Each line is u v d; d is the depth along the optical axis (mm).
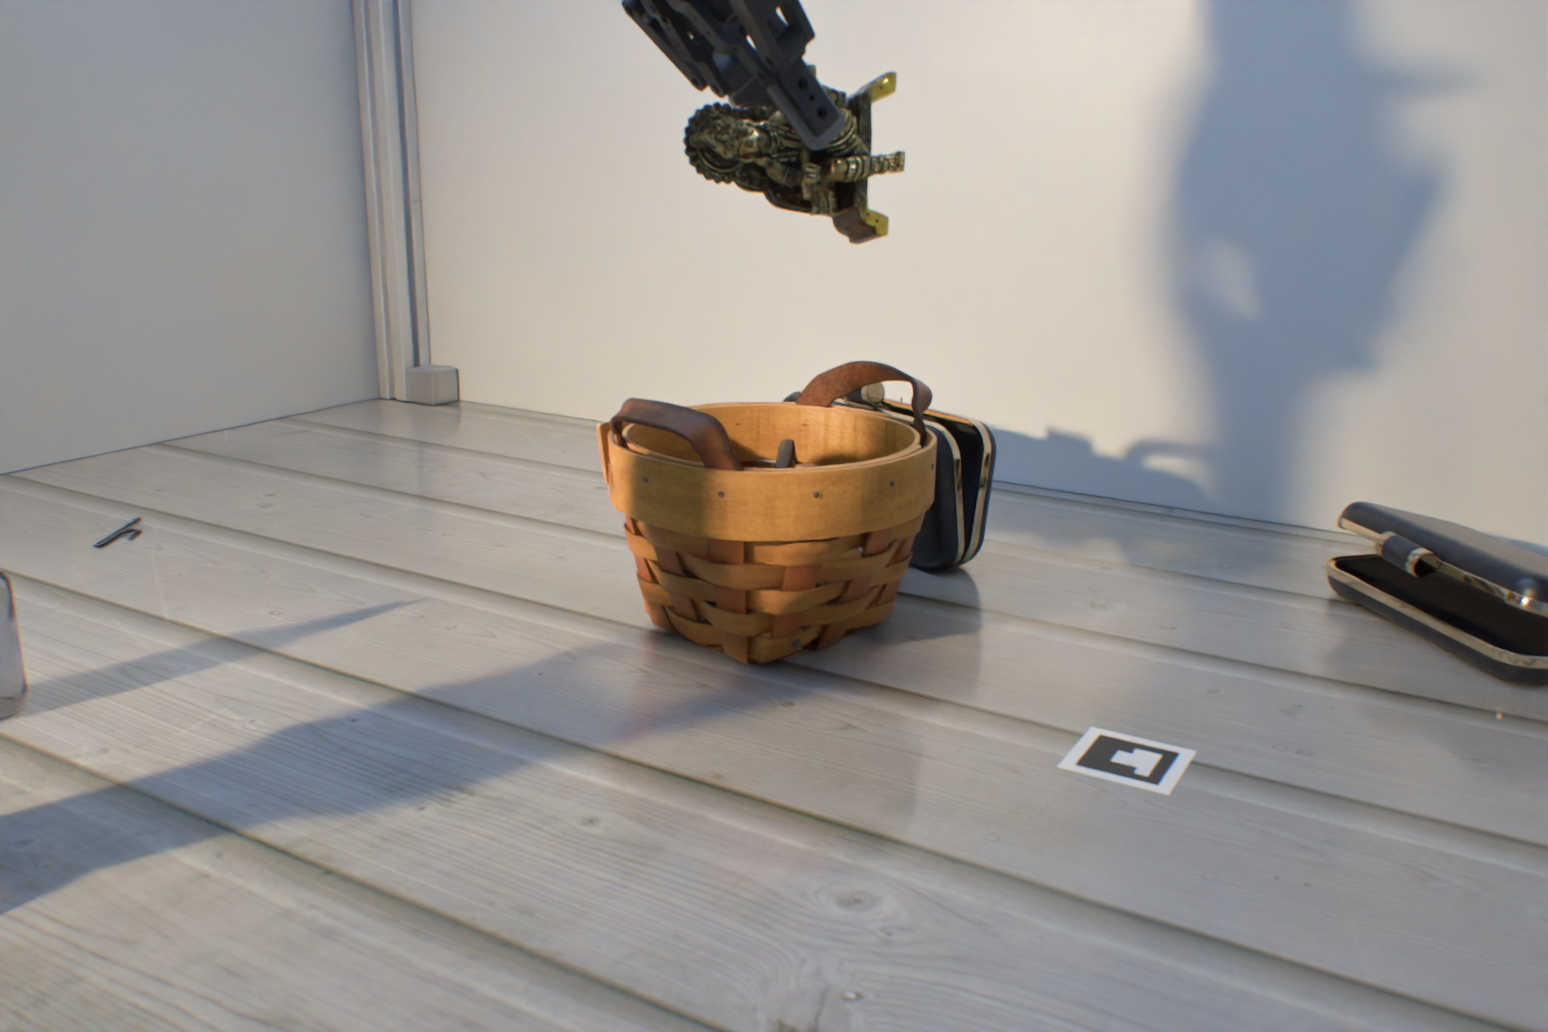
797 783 600
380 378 1431
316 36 1299
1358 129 932
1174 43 981
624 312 1294
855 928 491
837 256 1162
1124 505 1066
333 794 583
